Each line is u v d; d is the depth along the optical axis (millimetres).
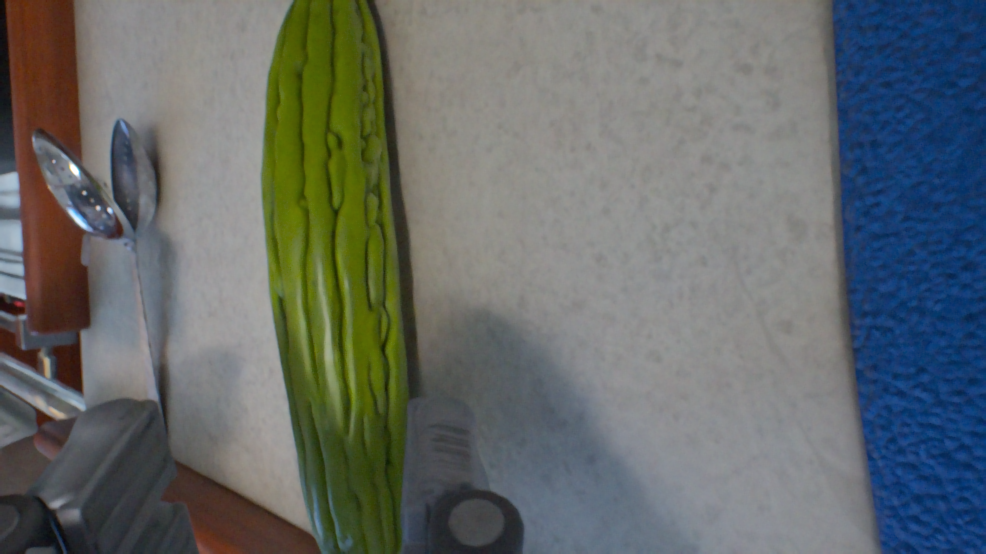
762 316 129
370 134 177
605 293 151
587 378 156
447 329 185
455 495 102
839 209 119
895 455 111
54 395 507
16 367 582
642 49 141
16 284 624
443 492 103
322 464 171
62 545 105
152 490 121
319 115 167
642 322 146
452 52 176
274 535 236
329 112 170
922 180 106
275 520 248
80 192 262
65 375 2602
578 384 158
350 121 169
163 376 306
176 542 131
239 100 246
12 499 99
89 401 370
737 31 128
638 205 144
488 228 172
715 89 131
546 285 162
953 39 102
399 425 178
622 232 147
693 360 139
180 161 279
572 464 161
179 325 291
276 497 250
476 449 118
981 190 101
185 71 271
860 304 113
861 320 113
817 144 120
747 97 128
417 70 185
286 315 172
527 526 171
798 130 122
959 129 103
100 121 331
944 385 106
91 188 263
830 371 122
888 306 110
